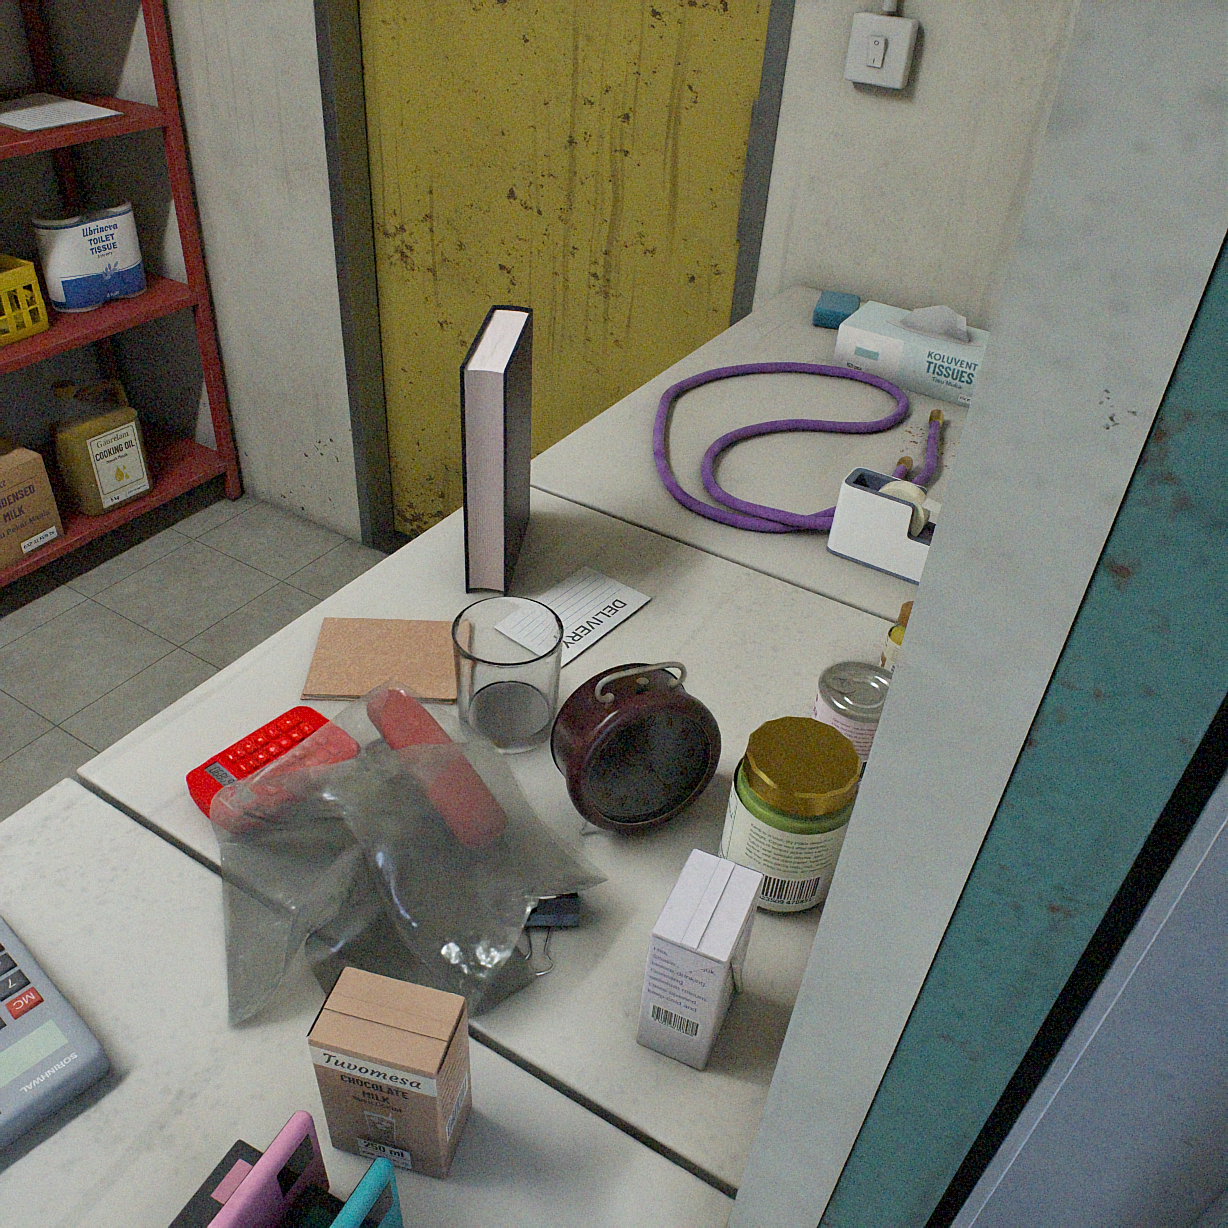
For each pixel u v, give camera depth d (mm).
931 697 260
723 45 1603
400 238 2131
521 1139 540
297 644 851
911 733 269
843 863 305
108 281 2240
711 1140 546
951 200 1467
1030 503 222
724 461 1151
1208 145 173
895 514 956
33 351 2054
